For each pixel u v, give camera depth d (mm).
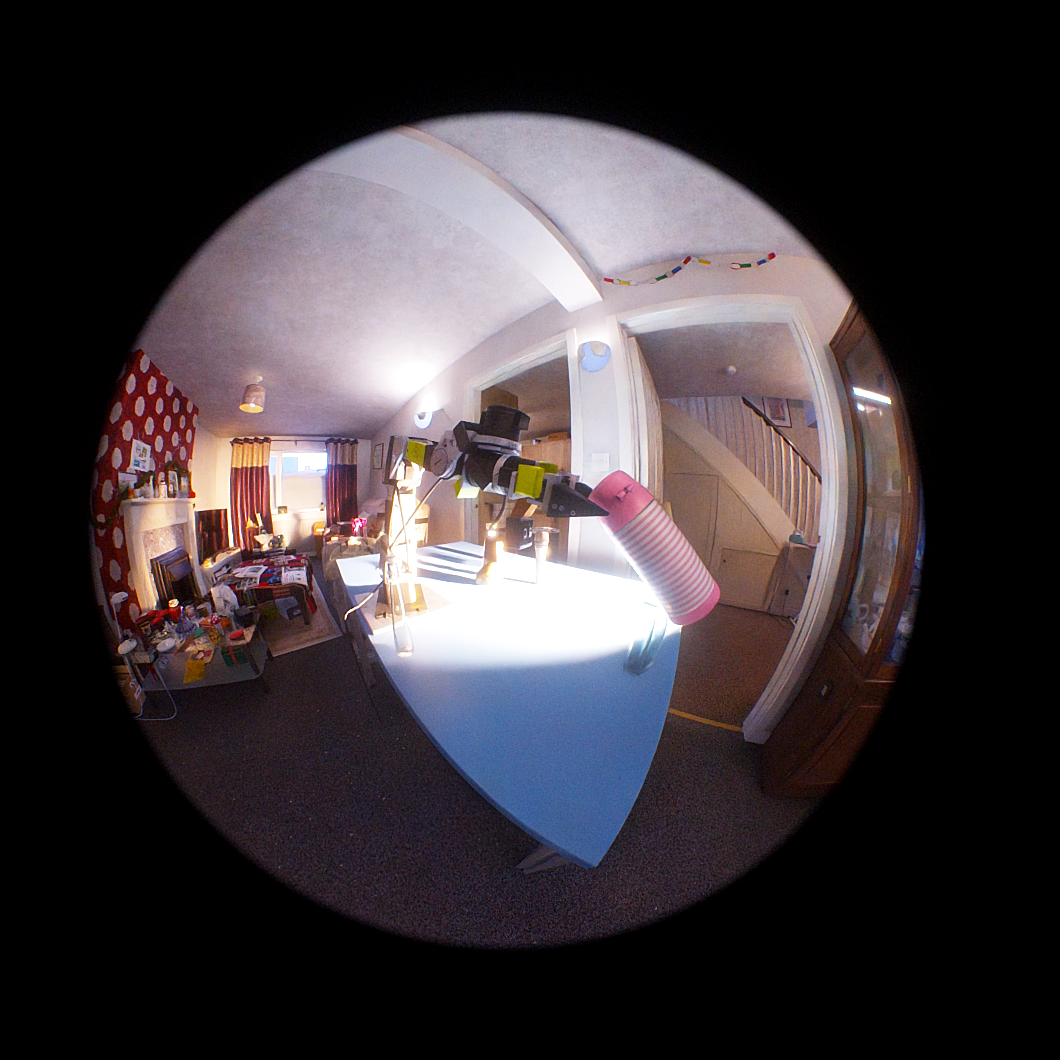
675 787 364
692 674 977
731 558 1701
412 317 1060
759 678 696
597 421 941
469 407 1618
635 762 143
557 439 3847
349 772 446
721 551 1777
